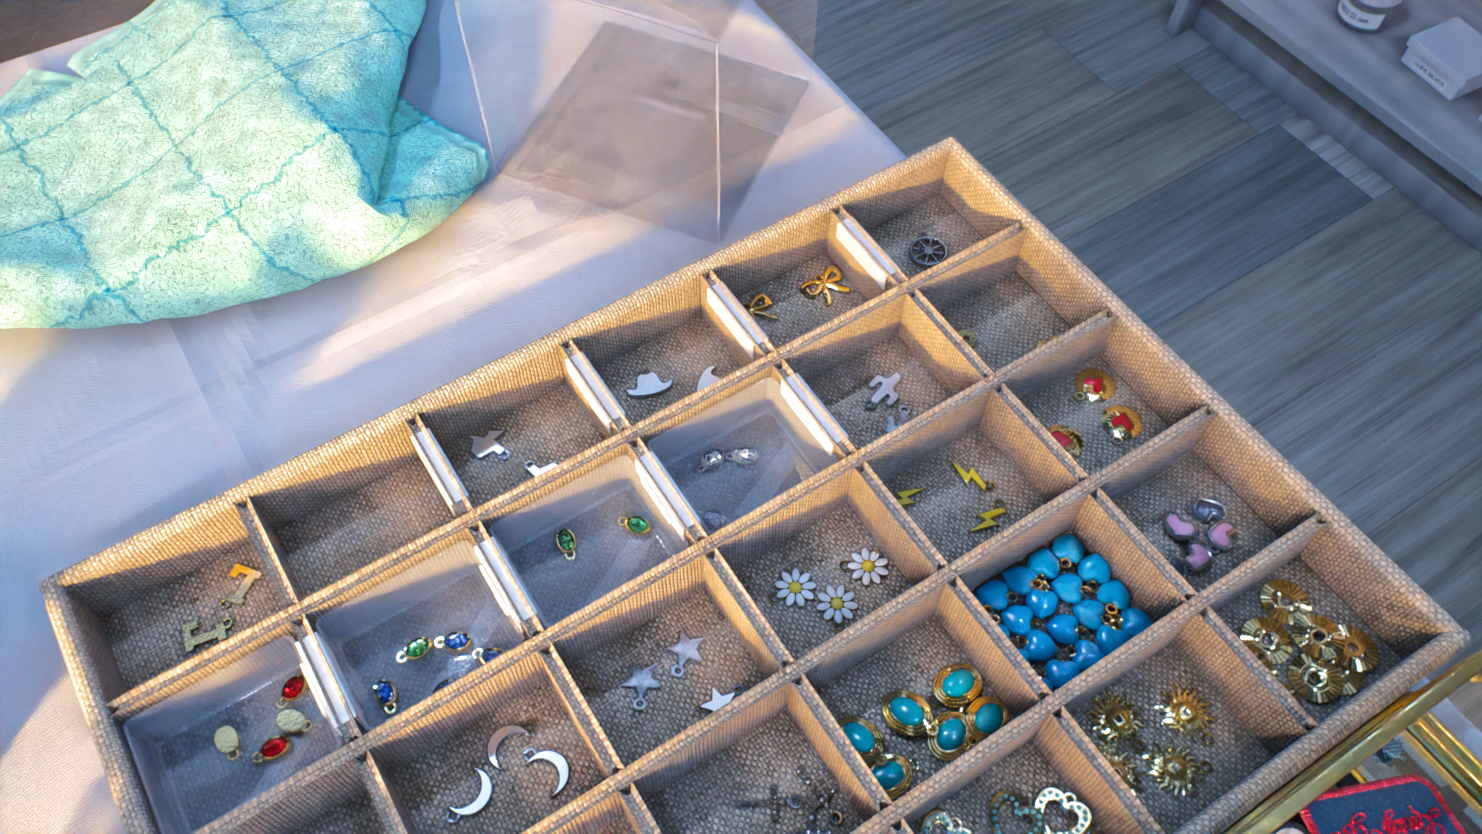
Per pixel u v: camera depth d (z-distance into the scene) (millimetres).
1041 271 434
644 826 316
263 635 343
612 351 421
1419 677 339
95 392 423
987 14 1889
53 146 466
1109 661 342
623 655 366
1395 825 333
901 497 395
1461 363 1528
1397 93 1622
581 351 410
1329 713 358
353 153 434
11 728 358
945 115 1767
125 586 367
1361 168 1711
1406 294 1588
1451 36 1623
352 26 479
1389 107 1608
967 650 364
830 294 443
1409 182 1668
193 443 412
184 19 487
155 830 317
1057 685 359
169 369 429
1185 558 381
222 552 381
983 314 438
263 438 413
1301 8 1716
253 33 478
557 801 342
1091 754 328
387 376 428
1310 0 1725
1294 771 324
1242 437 382
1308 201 1677
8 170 458
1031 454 389
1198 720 355
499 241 461
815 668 342
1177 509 395
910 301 412
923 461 404
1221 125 1757
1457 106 1609
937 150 448
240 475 405
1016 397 389
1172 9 1896
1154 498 397
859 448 407
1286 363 1527
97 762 353
